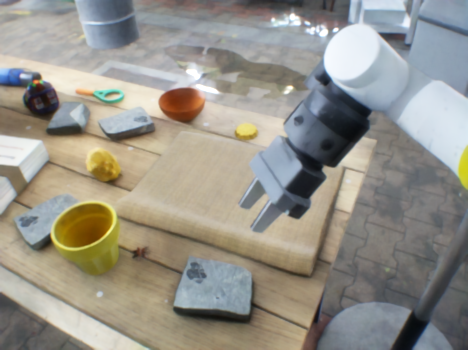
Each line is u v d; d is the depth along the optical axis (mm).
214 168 842
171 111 932
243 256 674
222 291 595
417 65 2026
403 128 429
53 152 924
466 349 1287
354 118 456
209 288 601
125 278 655
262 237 687
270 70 2825
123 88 1134
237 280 608
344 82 434
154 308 612
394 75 447
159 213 730
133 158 891
